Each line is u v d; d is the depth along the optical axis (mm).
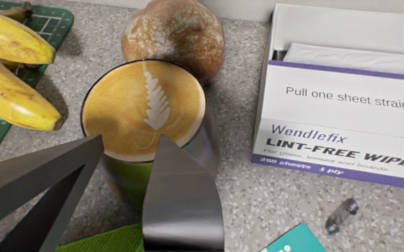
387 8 303
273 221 224
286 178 241
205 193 77
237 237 219
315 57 195
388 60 182
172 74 187
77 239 222
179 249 70
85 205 235
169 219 70
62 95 291
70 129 271
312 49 181
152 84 183
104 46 323
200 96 177
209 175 89
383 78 200
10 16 323
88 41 328
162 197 76
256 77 296
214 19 279
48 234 107
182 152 112
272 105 191
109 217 230
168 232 69
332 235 214
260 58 308
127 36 262
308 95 195
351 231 219
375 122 183
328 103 191
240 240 218
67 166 116
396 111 186
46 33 332
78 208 234
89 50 321
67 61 314
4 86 246
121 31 335
